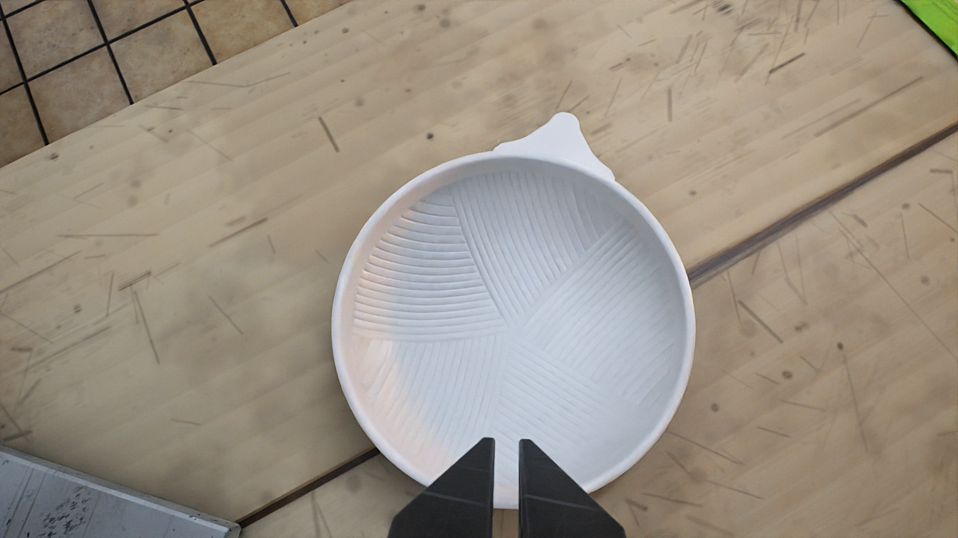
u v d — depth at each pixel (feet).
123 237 1.022
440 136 1.057
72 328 0.981
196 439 0.929
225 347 0.966
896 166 1.025
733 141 1.041
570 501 0.546
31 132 4.285
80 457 0.926
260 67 1.105
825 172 1.021
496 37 1.109
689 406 0.923
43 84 4.391
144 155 1.063
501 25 1.115
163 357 0.964
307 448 0.921
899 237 0.987
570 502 0.545
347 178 1.040
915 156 1.028
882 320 0.951
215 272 1.001
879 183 1.013
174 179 1.048
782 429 0.911
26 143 4.262
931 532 0.866
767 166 1.026
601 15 1.116
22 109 4.338
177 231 1.022
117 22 4.520
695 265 0.981
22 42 4.497
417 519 0.511
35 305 0.993
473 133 1.057
